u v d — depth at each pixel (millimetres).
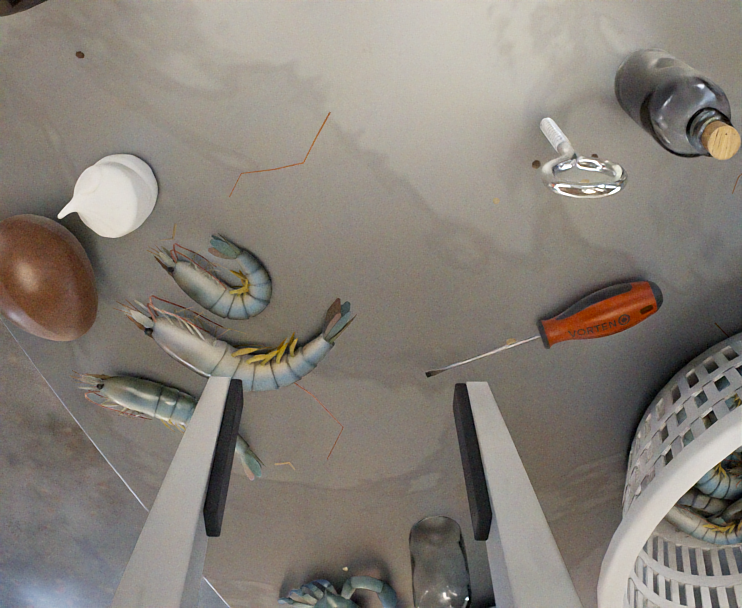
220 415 123
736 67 384
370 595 591
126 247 434
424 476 526
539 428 507
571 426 507
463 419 125
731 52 380
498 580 101
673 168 415
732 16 370
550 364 481
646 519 386
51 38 371
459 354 476
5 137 397
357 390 488
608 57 383
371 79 389
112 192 374
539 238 436
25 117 392
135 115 394
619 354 478
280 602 590
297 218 428
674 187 421
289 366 462
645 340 473
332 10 370
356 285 450
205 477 109
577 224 432
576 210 428
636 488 440
